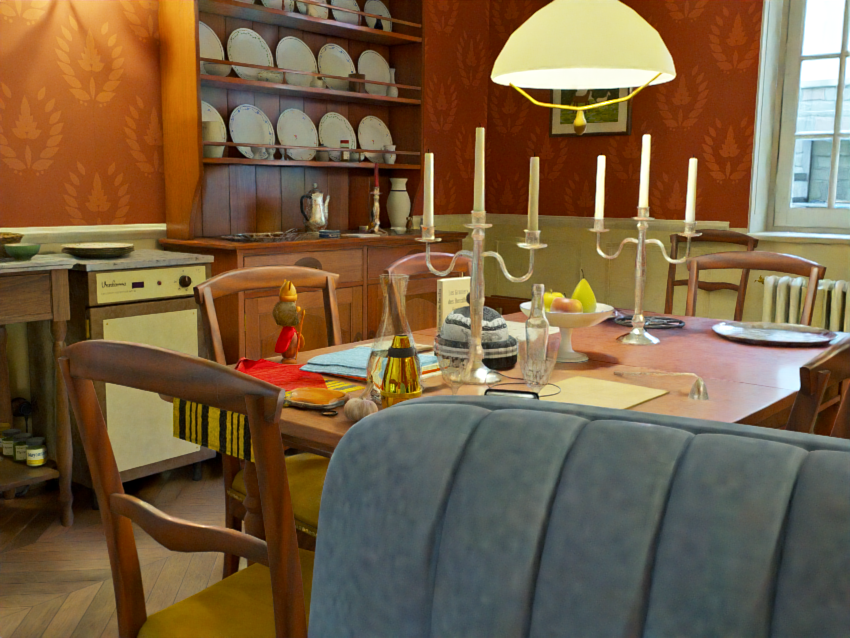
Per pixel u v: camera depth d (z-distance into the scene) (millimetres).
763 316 4307
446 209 5217
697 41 4563
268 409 1130
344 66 4420
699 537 535
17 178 3307
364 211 4649
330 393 1711
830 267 4271
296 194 4285
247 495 2004
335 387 1828
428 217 1946
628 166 4870
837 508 512
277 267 2405
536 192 1786
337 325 2506
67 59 3407
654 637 536
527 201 5303
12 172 3292
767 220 4650
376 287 4090
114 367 1251
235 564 2297
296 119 4234
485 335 1999
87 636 2350
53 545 2925
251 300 3547
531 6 5151
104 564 2783
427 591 600
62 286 2967
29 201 3349
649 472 562
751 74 4411
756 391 1846
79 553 2864
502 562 574
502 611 571
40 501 3320
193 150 3599
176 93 3629
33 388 3377
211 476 3605
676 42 4632
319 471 2215
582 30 1915
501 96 5343
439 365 1984
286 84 3893
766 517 526
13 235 3000
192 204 3644
